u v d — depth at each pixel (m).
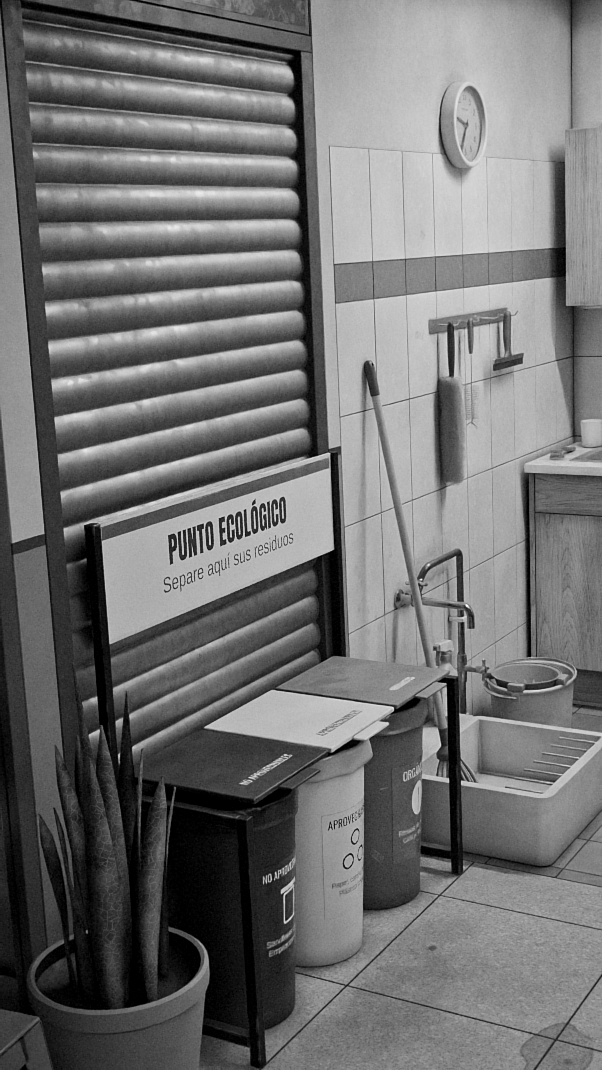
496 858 3.828
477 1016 3.058
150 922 2.553
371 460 3.925
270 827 2.945
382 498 3.997
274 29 3.355
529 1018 3.041
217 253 3.262
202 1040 3.015
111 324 2.929
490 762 4.350
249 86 3.323
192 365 3.186
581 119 5.077
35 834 2.794
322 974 3.263
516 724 4.281
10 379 2.648
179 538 3.117
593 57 5.012
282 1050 2.964
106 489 2.947
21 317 2.663
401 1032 3.010
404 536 3.893
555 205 5.008
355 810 3.263
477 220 4.437
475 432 4.531
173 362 3.134
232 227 3.292
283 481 3.484
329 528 3.700
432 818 3.899
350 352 3.780
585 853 3.833
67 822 2.610
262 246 3.411
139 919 2.657
